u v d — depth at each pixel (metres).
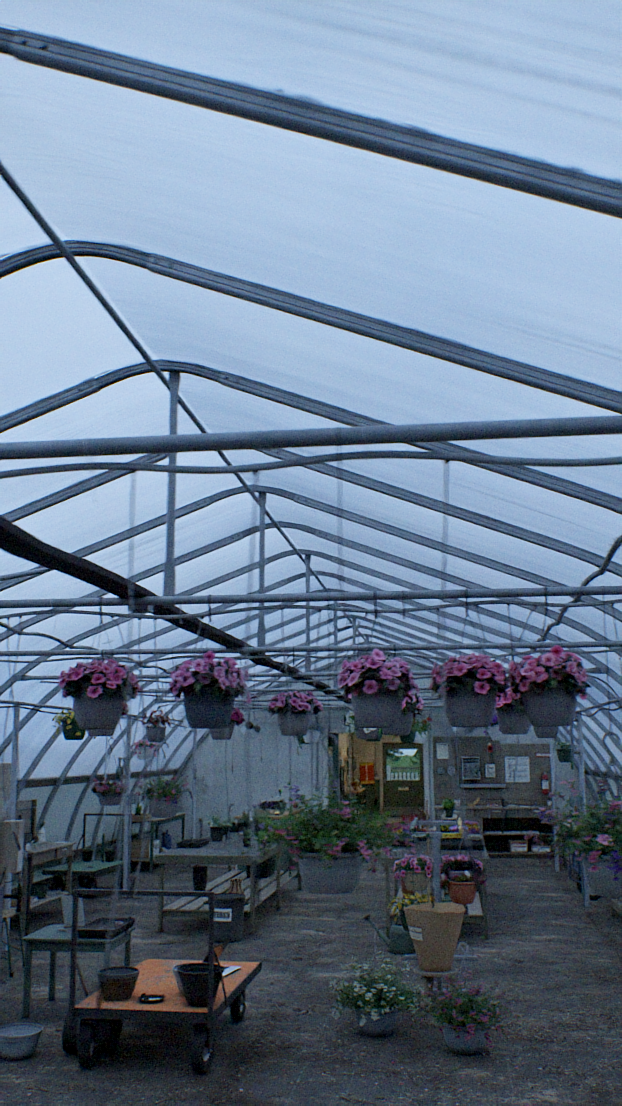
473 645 6.986
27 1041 6.229
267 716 19.335
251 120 2.509
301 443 2.305
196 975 6.069
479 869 9.062
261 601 4.750
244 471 2.346
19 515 6.292
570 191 2.317
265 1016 7.277
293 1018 7.213
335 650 7.112
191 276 3.749
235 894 10.483
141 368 5.044
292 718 6.964
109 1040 6.282
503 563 7.058
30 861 10.456
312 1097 5.550
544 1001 7.666
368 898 13.067
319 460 2.325
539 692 4.349
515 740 18.645
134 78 2.527
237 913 10.157
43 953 9.540
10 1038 6.186
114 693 4.669
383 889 13.907
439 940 7.516
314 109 2.445
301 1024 7.056
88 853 14.104
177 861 10.699
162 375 5.048
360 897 13.152
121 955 9.452
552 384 3.491
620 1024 7.004
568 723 4.424
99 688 4.595
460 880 8.355
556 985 8.185
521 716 6.770
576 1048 6.448
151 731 12.032
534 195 2.374
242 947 9.835
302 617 13.374
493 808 17.899
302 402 4.891
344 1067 6.090
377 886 14.215
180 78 2.509
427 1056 6.303
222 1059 6.255
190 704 4.619
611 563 5.757
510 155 2.353
